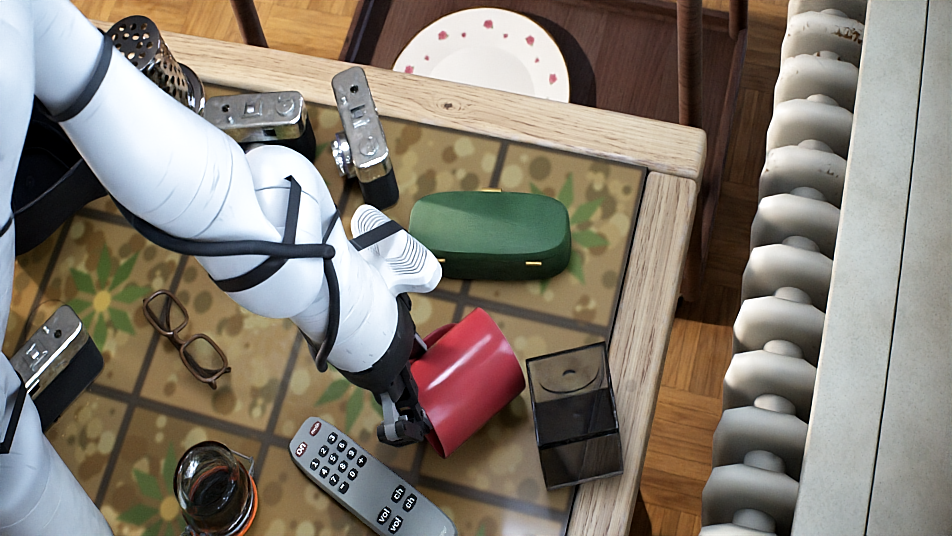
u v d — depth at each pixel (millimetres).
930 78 1256
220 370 1420
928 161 1217
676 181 1471
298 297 1020
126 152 893
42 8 833
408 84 1576
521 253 1408
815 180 1398
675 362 2118
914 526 1071
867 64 1272
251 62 1623
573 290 1432
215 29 2541
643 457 1360
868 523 1078
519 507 1335
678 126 1502
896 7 1297
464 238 1423
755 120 2291
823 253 1395
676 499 2020
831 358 1147
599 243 1452
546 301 1430
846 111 1411
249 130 1492
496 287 1446
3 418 1140
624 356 1389
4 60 754
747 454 1302
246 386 1434
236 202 961
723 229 2208
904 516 1076
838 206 1417
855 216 1203
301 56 1617
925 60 1265
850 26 1457
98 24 1687
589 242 1454
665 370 2114
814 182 1401
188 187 924
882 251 1184
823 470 1104
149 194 911
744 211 2217
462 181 1509
